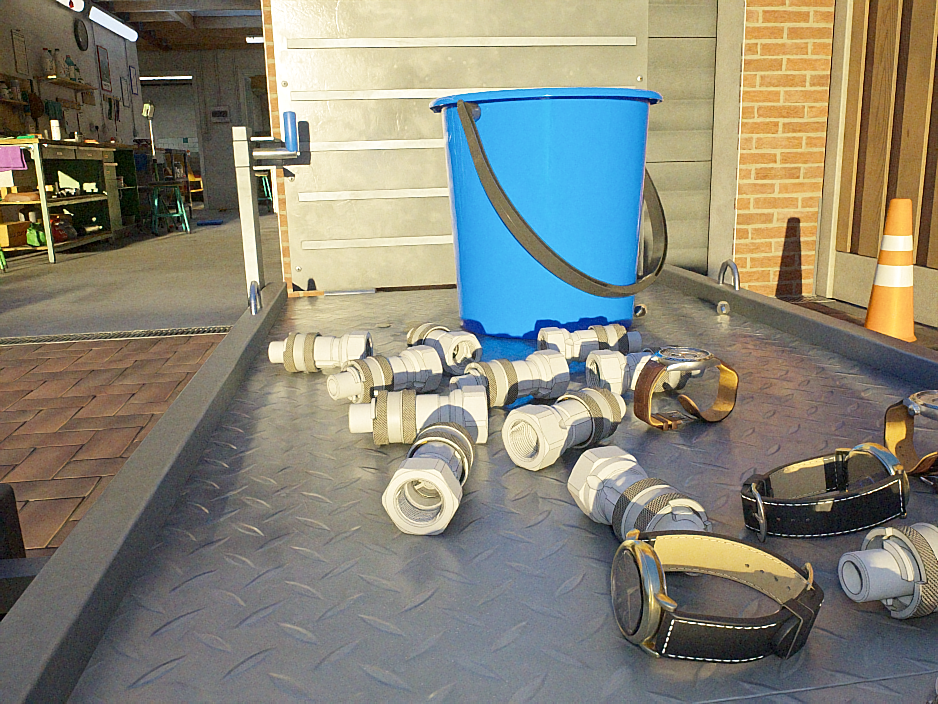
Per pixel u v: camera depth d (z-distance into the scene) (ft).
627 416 1.993
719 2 10.778
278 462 1.746
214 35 34.547
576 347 2.423
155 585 1.236
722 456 1.708
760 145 10.544
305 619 1.134
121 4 28.410
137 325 10.304
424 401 1.804
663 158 11.281
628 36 3.989
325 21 3.788
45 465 5.399
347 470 1.690
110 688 0.988
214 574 1.267
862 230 10.096
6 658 0.918
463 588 1.207
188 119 52.208
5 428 6.213
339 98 3.870
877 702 0.922
